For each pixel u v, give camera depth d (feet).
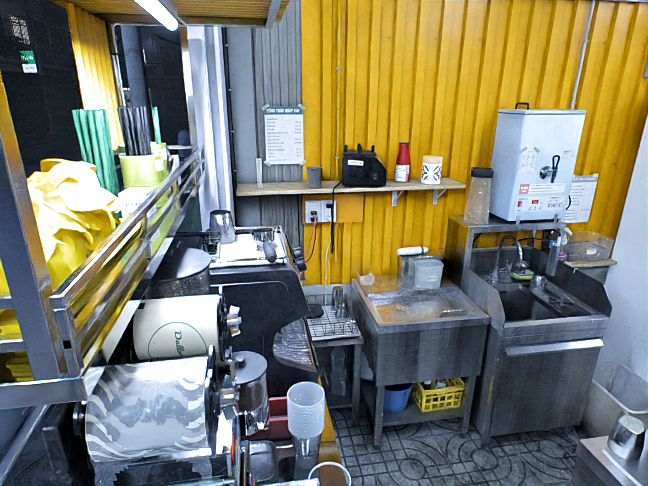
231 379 1.770
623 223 8.074
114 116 4.107
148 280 1.970
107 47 4.016
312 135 7.312
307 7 6.631
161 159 2.973
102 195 2.066
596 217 8.766
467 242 7.432
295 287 3.805
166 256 2.751
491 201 7.900
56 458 1.447
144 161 2.856
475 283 7.234
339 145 7.448
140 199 2.690
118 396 1.548
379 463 7.158
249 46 6.620
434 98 7.418
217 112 5.519
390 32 6.957
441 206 8.175
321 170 6.874
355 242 8.131
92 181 1.749
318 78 7.014
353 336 7.239
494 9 7.037
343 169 6.858
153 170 2.910
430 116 7.542
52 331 1.147
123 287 1.754
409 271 7.961
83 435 1.501
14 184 1.003
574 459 7.241
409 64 7.179
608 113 8.095
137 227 2.169
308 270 8.167
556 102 7.836
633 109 8.086
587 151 8.225
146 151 2.914
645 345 7.750
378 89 7.234
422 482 6.805
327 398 7.885
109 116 3.960
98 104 3.741
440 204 8.157
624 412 4.027
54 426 1.413
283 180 7.501
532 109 7.188
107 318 1.509
